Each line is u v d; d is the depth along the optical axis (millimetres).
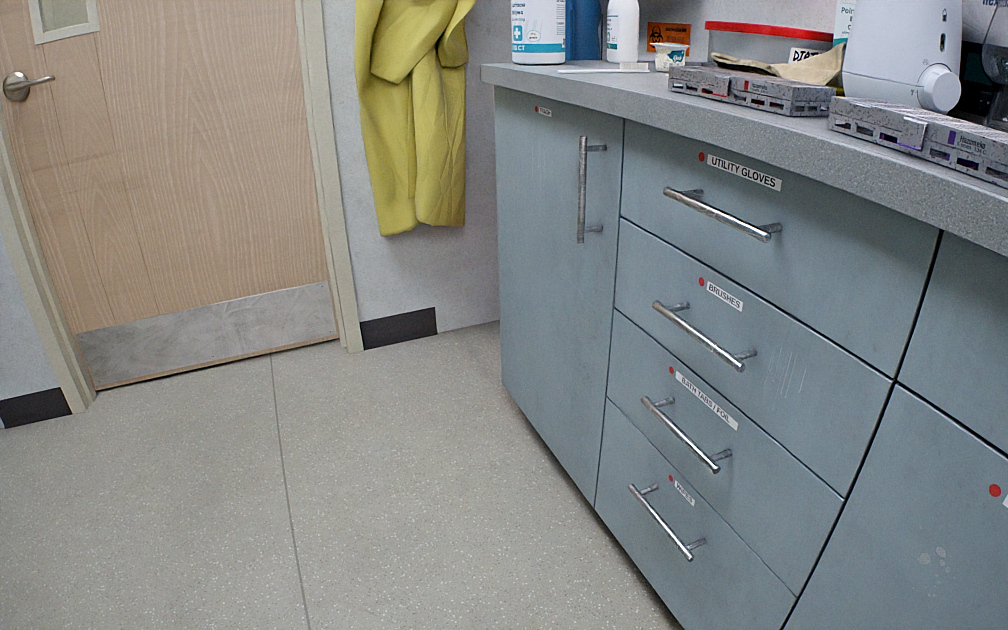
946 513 421
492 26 1597
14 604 970
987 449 379
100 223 1481
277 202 1676
